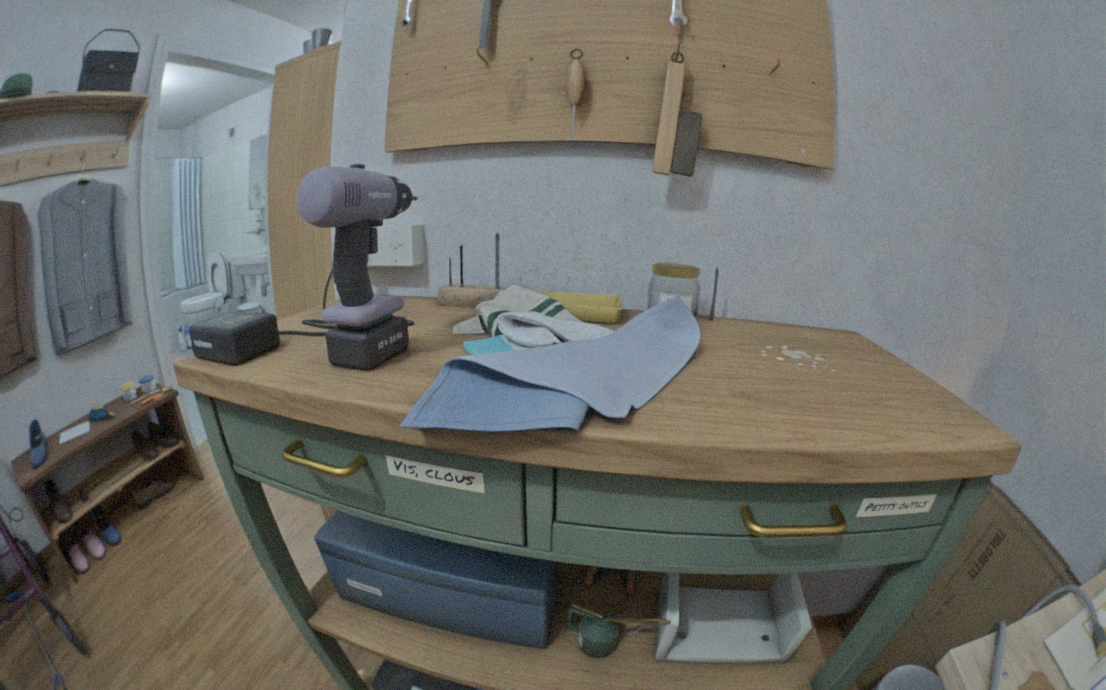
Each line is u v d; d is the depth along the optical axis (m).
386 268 0.760
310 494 0.403
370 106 0.661
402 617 0.587
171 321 2.772
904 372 0.442
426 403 0.324
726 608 0.624
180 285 2.910
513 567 0.556
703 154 0.617
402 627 0.572
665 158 0.577
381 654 0.513
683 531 0.336
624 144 0.631
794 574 0.584
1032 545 0.377
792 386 0.392
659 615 0.614
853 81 0.521
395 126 0.643
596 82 0.579
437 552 0.569
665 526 0.337
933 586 0.610
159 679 0.446
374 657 0.808
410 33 0.581
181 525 1.031
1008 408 0.562
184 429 1.234
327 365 0.395
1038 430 0.456
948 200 0.546
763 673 0.493
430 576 0.533
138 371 1.165
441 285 0.755
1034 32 0.268
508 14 0.554
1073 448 0.345
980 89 0.443
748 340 0.550
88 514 0.778
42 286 0.594
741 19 0.503
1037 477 0.434
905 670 0.412
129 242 1.041
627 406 0.319
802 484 0.306
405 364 0.411
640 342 0.454
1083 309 0.342
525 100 0.604
